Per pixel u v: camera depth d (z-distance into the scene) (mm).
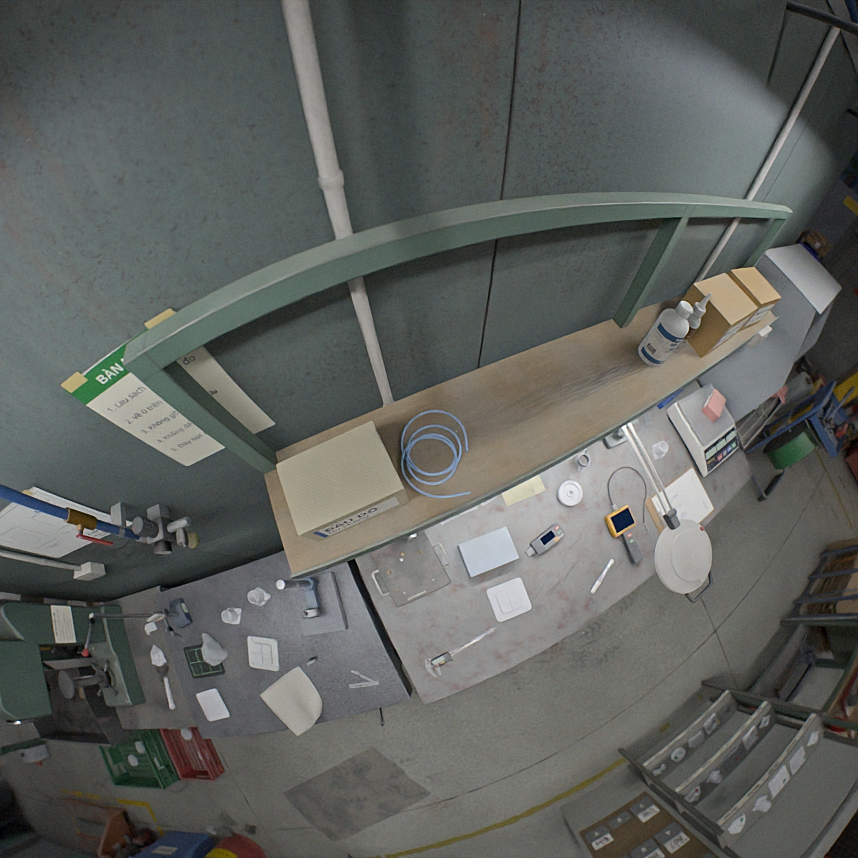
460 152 281
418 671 846
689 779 627
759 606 1424
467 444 580
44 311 173
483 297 514
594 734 1222
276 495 545
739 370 1059
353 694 804
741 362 1035
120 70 77
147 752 837
